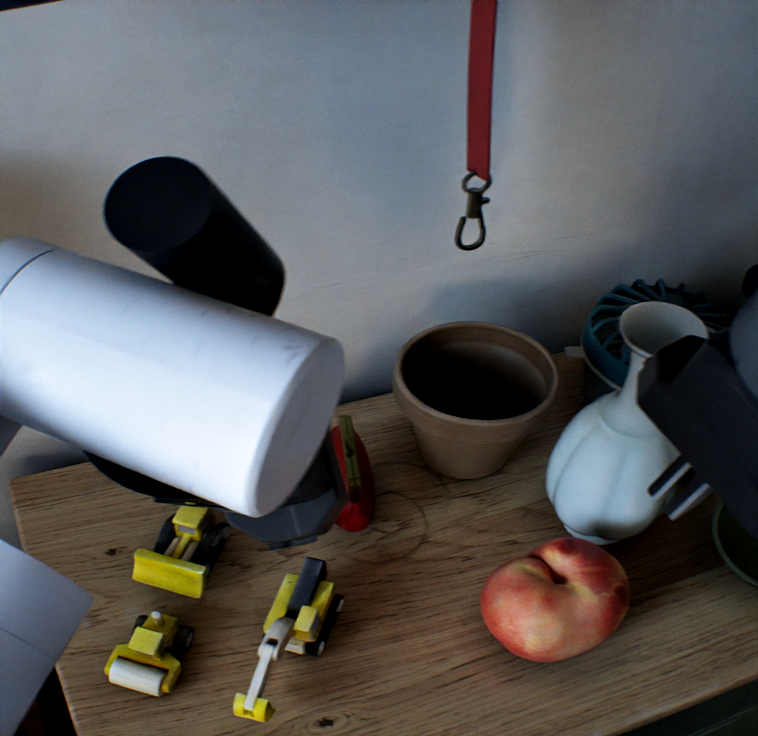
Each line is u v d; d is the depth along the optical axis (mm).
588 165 781
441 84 678
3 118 583
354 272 783
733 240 913
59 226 658
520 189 776
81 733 627
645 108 755
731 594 719
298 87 643
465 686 665
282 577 728
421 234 777
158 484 378
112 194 315
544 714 649
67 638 292
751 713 829
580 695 659
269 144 669
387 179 726
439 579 730
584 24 676
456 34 650
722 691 671
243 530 498
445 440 743
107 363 303
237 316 315
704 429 468
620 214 835
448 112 698
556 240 832
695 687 661
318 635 674
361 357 858
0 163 606
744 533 756
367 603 714
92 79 586
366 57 642
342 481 514
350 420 748
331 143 686
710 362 452
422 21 634
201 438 297
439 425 719
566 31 676
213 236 319
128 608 703
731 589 722
